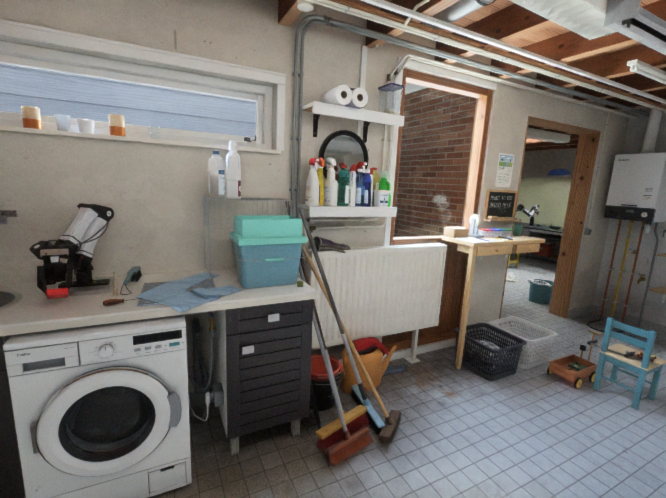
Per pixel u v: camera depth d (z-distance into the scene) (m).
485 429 2.123
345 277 2.413
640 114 3.820
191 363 2.149
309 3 1.690
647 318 3.842
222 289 1.729
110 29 1.664
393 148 2.517
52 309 1.383
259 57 1.997
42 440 1.269
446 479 1.743
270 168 2.147
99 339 1.329
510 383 2.647
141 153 1.819
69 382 1.293
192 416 2.078
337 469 1.773
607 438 2.092
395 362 2.881
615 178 3.782
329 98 2.085
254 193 2.131
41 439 1.267
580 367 2.764
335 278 2.378
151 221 1.901
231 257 2.140
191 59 1.833
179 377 1.505
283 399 1.840
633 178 3.638
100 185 1.763
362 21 2.241
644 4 1.910
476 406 2.346
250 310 1.661
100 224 1.678
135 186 1.835
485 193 3.065
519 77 2.690
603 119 3.684
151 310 1.439
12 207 1.621
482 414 2.264
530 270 6.527
